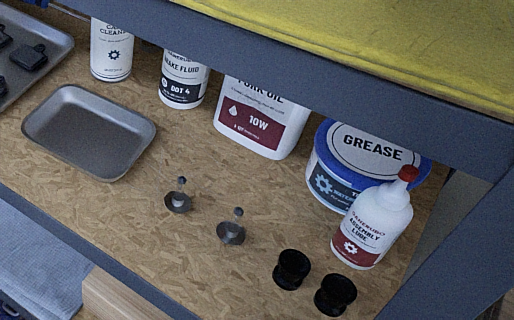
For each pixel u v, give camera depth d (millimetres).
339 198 666
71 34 949
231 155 752
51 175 739
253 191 710
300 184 716
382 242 589
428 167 635
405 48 297
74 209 700
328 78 333
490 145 300
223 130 769
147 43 924
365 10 321
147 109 818
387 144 661
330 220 679
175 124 795
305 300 612
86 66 890
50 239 1097
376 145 661
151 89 847
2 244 1092
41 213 718
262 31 325
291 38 317
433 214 838
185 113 809
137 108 820
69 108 822
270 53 348
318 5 326
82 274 1025
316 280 627
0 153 769
